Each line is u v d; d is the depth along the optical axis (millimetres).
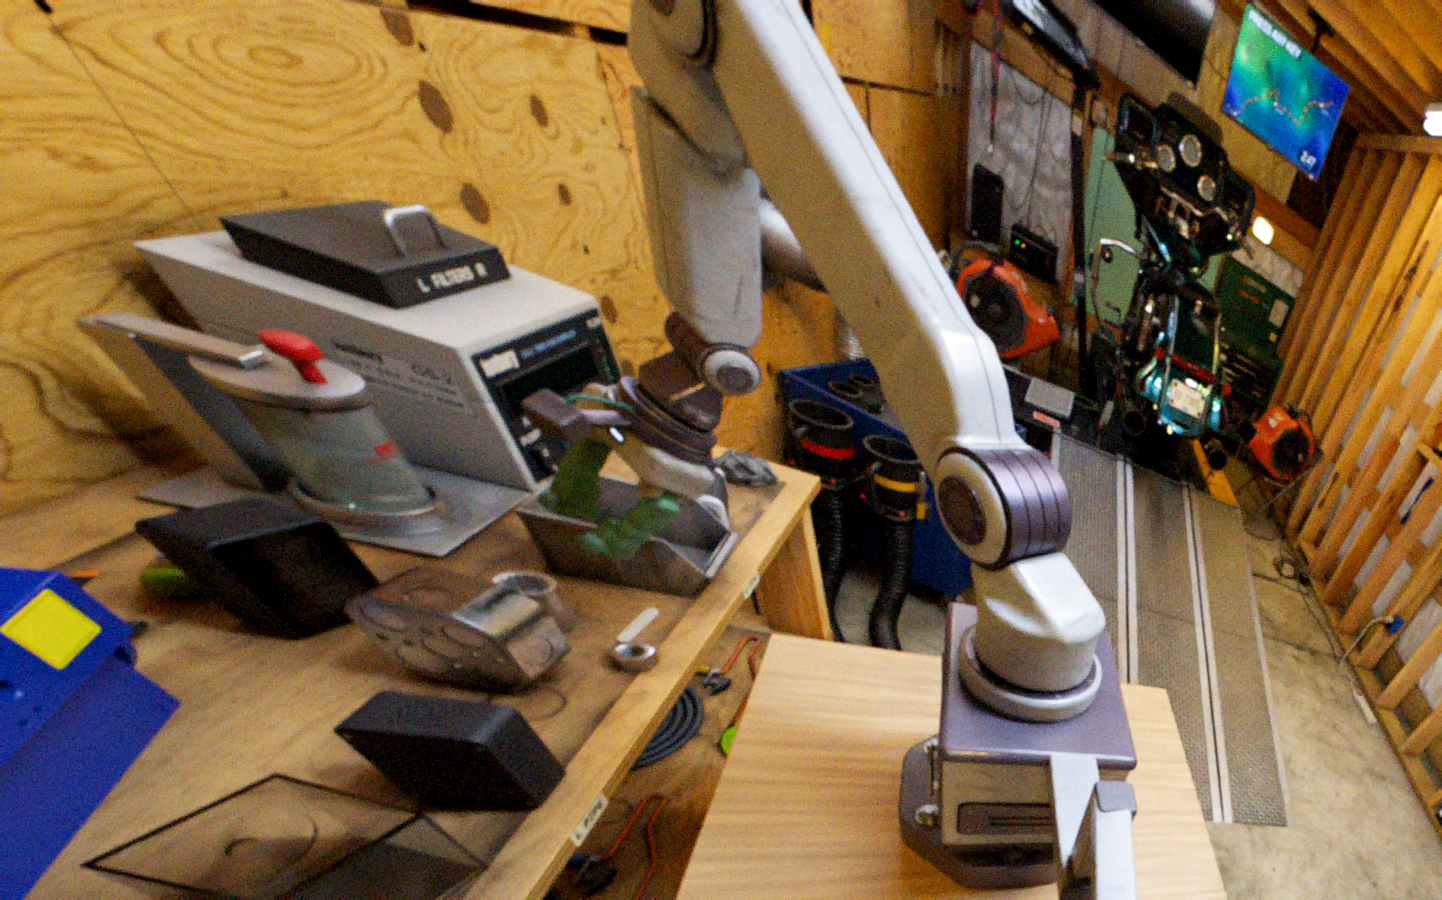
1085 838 338
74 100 417
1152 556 2599
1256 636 2704
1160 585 2528
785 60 284
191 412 446
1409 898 2281
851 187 300
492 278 594
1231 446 5781
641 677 542
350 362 507
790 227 328
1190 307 2531
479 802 419
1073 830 396
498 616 445
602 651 541
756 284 420
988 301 2865
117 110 436
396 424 547
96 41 423
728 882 455
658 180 349
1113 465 2782
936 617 2097
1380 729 3143
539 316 596
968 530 365
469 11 807
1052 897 576
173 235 471
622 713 513
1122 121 2884
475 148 703
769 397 1554
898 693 657
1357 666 3481
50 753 323
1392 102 3360
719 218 375
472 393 541
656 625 585
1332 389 4233
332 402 456
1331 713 3006
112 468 454
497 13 813
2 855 301
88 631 328
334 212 516
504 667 459
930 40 2780
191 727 381
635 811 731
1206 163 3125
